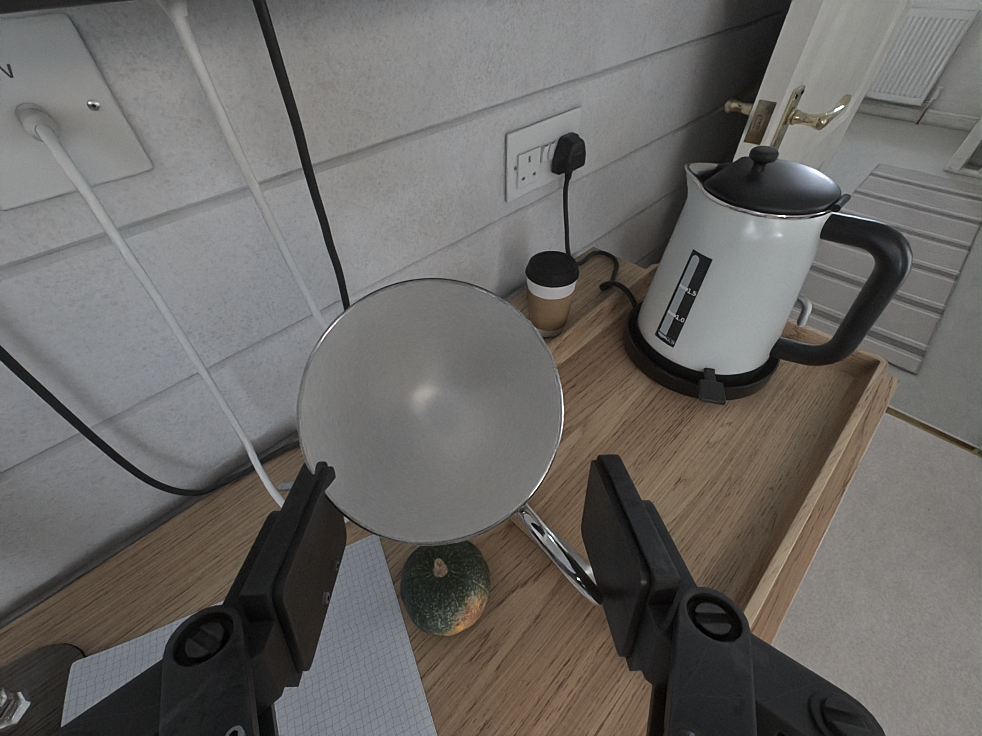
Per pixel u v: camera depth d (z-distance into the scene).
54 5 0.152
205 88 0.213
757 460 0.441
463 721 0.308
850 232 0.371
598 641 0.340
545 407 0.126
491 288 0.654
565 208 0.641
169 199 0.318
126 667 0.336
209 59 0.294
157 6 0.265
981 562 1.133
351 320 0.121
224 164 0.331
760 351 0.464
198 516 0.423
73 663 0.334
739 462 0.440
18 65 0.235
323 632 0.349
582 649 0.336
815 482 0.391
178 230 0.331
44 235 0.281
